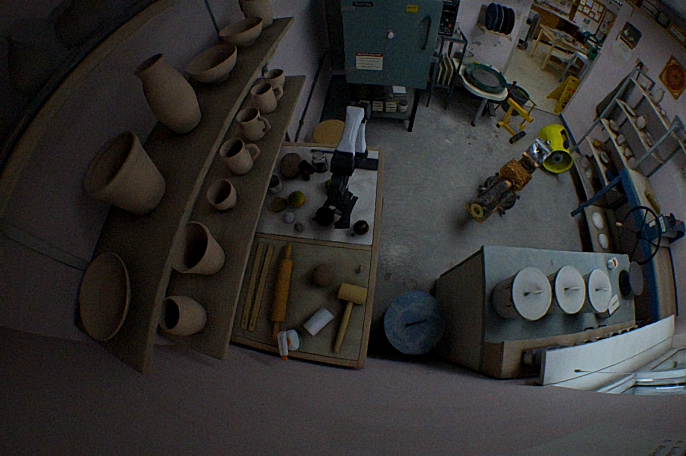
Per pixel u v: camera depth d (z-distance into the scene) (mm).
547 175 1989
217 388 401
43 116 117
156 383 313
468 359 932
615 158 1408
